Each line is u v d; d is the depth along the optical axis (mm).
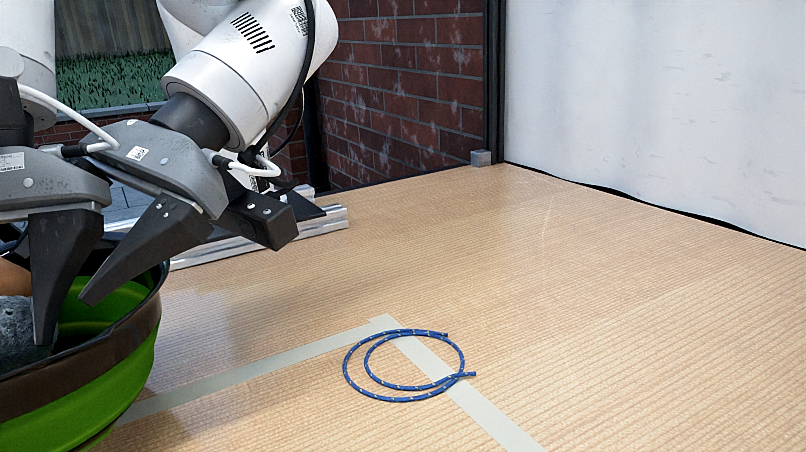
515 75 1007
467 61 1420
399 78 1745
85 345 326
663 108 764
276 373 471
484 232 743
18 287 428
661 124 772
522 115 1016
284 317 559
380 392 440
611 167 880
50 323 335
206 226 345
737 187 709
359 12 1886
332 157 2408
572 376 447
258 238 430
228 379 466
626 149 846
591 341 492
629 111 826
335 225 771
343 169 2327
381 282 620
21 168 328
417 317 545
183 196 355
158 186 369
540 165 1007
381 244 722
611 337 496
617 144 860
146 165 358
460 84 1468
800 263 612
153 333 407
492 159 1053
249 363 487
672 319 519
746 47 663
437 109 1592
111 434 411
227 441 398
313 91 2363
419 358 480
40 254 330
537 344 492
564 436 386
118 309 493
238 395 446
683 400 414
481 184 945
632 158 836
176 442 399
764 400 409
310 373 469
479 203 854
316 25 421
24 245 378
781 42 623
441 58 1519
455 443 385
